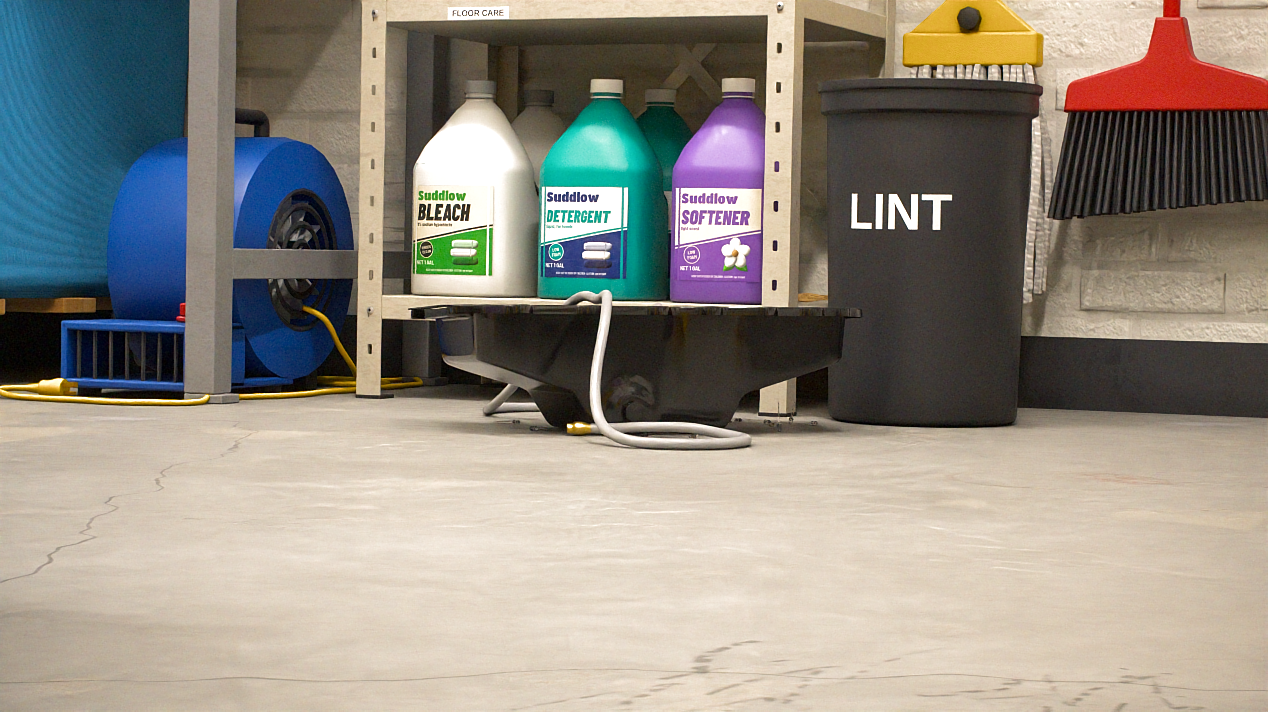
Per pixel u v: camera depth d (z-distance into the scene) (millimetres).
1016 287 3327
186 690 1255
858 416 3312
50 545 1837
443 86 4033
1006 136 3284
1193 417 3599
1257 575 1799
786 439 3021
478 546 1882
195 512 2079
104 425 3032
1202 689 1316
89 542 1859
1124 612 1598
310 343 3780
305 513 2088
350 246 3886
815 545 1931
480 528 2002
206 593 1602
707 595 1638
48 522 1985
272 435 2926
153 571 1704
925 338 3269
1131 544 1980
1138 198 3596
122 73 3926
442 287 3666
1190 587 1726
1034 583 1731
